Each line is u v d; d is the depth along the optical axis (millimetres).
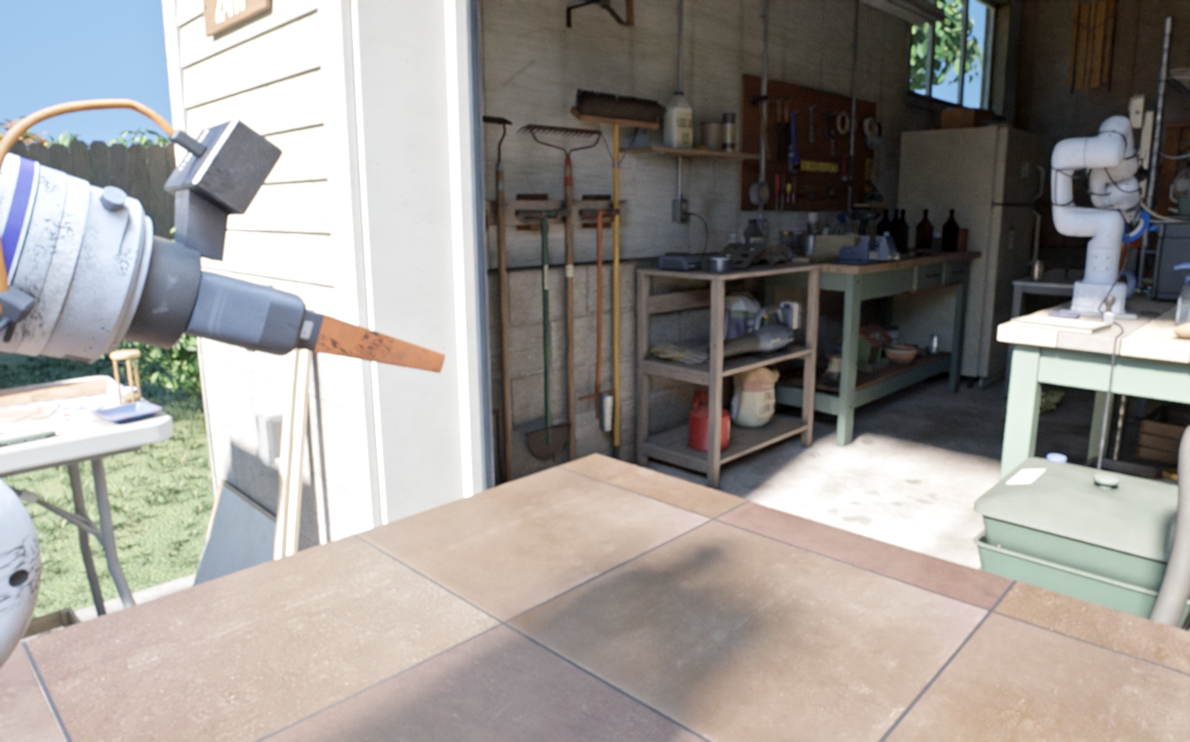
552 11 2921
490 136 2795
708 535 1078
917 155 4874
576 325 3101
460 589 926
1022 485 1557
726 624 846
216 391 2297
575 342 3110
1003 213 4596
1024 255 5018
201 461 3445
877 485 3198
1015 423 1906
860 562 990
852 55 4620
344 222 1495
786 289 4224
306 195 1673
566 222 2943
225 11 1802
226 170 414
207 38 1962
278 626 839
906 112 5262
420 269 1580
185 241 423
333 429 1741
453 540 1063
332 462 1771
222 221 434
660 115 3187
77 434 1453
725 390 3926
